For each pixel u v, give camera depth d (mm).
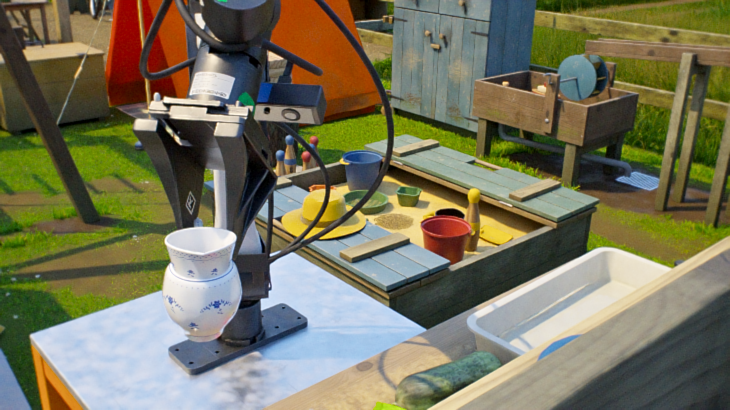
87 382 941
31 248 2917
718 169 3144
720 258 272
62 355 996
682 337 235
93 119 4683
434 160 3096
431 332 995
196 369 959
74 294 2581
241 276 952
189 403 906
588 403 203
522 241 2463
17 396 1810
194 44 839
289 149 3625
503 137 4028
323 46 4778
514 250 2446
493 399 190
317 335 1056
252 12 532
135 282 2672
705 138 4149
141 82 5090
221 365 982
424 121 4723
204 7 545
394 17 4632
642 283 1092
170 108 552
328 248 2265
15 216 3211
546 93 3575
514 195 2686
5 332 2344
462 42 4249
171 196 582
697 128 3397
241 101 578
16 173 3721
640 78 5156
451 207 2967
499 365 845
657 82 5000
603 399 209
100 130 4459
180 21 4149
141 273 2738
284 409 835
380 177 831
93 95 4553
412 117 4801
